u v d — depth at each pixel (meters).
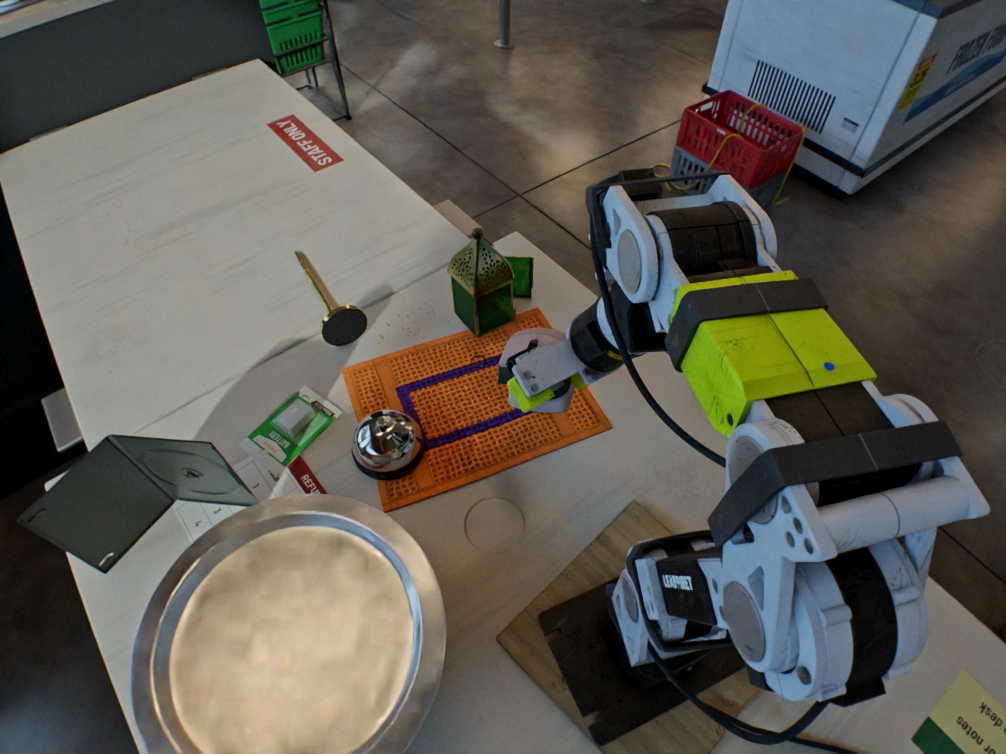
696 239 0.314
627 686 0.519
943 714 0.515
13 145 1.100
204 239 0.917
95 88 1.137
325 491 0.656
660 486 0.665
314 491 0.656
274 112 1.156
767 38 2.348
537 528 0.634
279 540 0.521
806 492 0.211
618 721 0.501
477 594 0.590
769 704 0.527
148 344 0.785
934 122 2.581
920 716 0.516
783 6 2.222
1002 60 2.732
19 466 1.568
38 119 1.102
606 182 0.415
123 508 0.581
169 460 0.564
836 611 0.226
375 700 0.445
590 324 0.436
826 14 2.108
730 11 2.412
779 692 0.259
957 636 0.560
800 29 2.219
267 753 0.420
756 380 0.250
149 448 0.546
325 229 0.931
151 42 1.152
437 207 0.973
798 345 0.264
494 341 0.789
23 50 1.011
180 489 0.622
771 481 0.217
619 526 0.622
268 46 1.314
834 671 0.228
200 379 0.750
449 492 0.659
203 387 0.742
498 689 0.536
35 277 0.866
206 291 0.847
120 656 0.543
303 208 0.964
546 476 0.672
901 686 0.533
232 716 0.434
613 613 0.504
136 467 0.575
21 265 1.256
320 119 1.138
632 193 0.398
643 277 0.319
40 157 1.074
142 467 0.580
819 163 2.459
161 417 0.718
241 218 0.949
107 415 0.714
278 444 0.690
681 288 0.292
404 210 0.961
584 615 0.558
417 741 0.509
